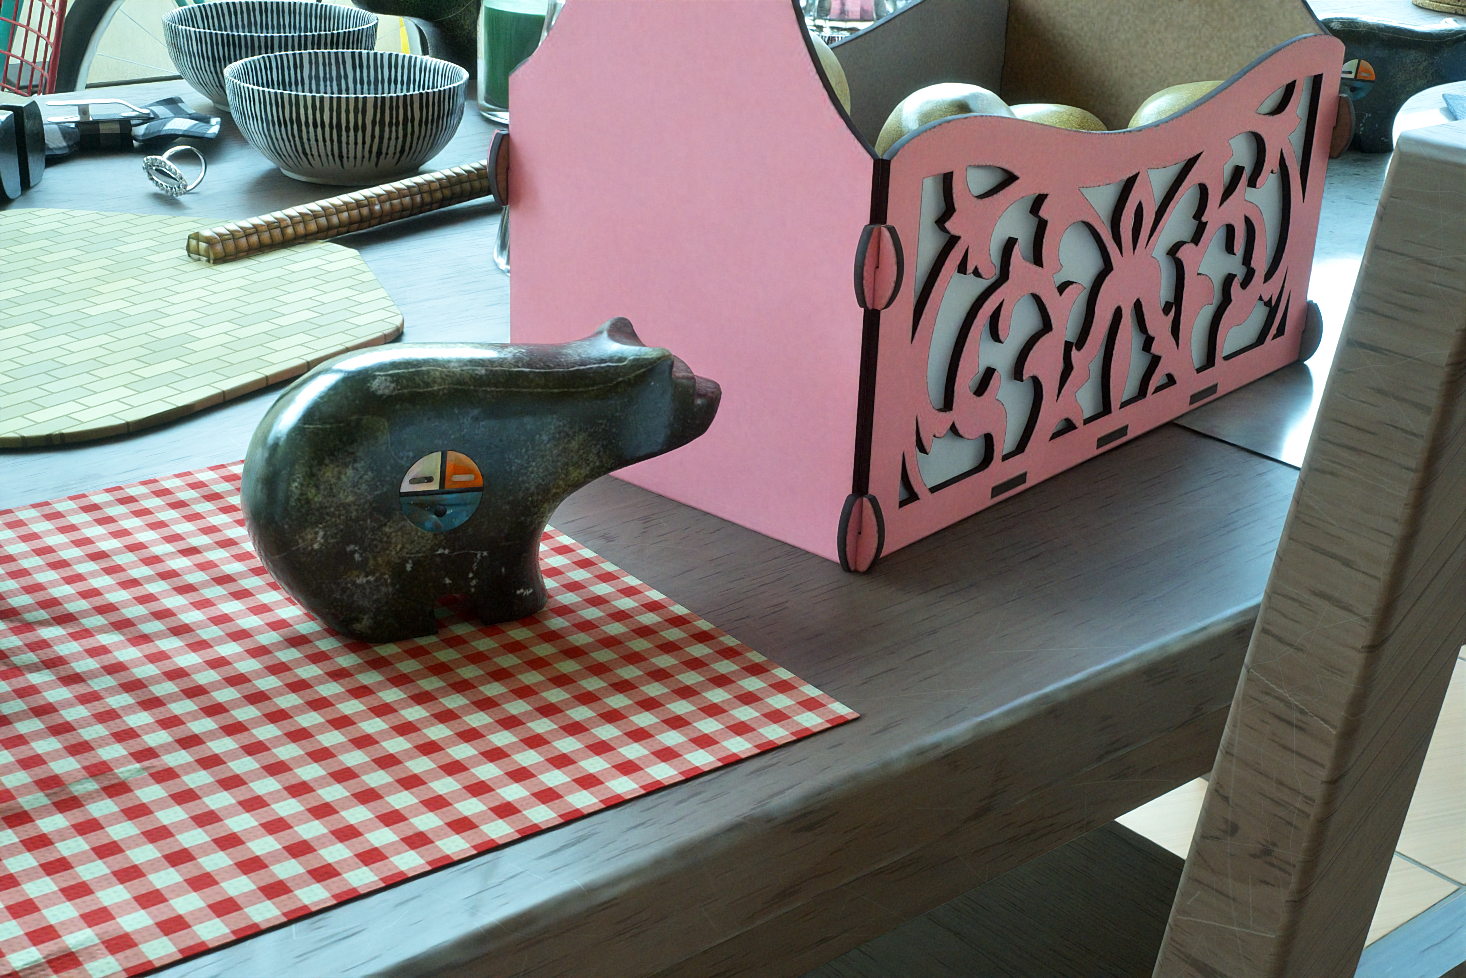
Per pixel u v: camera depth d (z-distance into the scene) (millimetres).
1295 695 368
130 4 3080
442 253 783
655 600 501
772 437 531
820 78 489
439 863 389
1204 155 604
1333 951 399
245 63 897
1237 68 683
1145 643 491
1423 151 325
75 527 527
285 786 412
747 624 492
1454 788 1929
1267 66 618
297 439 450
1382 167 986
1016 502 571
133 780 412
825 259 503
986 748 454
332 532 455
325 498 451
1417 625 359
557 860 393
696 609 499
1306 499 357
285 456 450
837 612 500
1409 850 1823
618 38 529
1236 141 623
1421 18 1443
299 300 703
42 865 383
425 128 861
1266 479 595
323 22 1051
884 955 877
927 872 555
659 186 534
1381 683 360
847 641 486
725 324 531
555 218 564
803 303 511
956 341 534
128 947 360
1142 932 901
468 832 399
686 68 516
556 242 566
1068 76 727
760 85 501
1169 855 961
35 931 363
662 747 433
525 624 485
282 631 477
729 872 408
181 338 661
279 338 664
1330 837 374
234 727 434
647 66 525
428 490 462
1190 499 579
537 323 581
